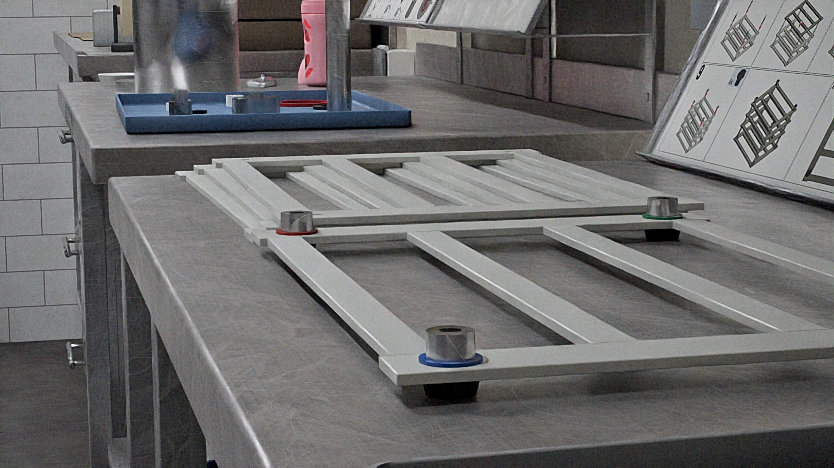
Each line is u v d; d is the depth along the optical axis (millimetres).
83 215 2890
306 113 1876
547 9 2282
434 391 642
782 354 664
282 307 831
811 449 514
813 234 1059
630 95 2000
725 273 918
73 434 3904
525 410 624
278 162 1399
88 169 1796
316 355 721
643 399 639
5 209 4880
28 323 4941
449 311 817
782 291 862
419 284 892
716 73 1462
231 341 751
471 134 1810
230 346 741
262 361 710
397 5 2535
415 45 3126
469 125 1927
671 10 1910
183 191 1316
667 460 501
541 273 923
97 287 2913
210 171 1366
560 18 2296
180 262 971
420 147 1795
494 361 647
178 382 1393
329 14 2020
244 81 2903
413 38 3140
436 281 901
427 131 1850
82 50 3173
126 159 1724
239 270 942
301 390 658
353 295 789
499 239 1050
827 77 1270
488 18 2033
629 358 650
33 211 4899
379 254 994
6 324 4926
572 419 610
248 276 922
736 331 763
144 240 1062
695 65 1514
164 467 1401
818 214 1151
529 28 1855
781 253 902
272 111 2016
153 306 986
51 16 4834
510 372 638
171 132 1851
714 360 658
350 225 1053
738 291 864
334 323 790
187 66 2351
